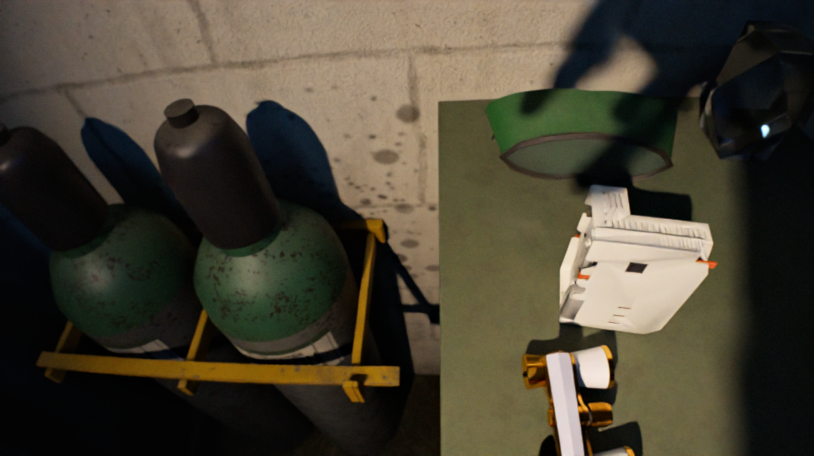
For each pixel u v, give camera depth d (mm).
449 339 306
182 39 450
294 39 450
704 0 388
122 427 968
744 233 338
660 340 291
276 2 418
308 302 511
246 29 441
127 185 644
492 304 320
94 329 535
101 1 412
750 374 268
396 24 434
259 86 498
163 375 548
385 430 1043
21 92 502
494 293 326
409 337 1046
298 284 500
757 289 306
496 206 379
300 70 480
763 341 281
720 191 368
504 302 320
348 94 504
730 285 311
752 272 315
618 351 289
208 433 1189
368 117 529
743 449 240
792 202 354
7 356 672
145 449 1045
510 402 275
